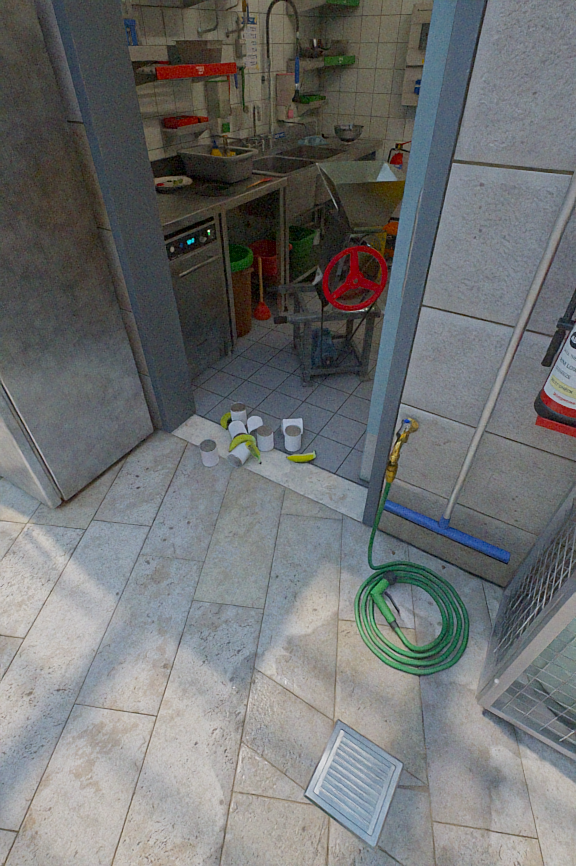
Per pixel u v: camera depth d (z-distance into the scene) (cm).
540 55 77.4
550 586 148.7
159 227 173.5
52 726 129.5
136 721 130.4
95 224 155.3
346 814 114.0
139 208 162.5
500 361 113.0
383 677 139.1
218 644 146.9
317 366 257.2
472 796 117.1
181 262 214.1
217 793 117.8
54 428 170.4
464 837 111.1
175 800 116.8
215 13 255.6
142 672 140.5
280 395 249.8
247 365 273.1
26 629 151.0
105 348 177.9
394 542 176.4
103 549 174.6
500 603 154.4
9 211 130.3
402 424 131.2
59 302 153.9
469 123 88.2
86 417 181.9
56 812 115.1
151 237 171.8
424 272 109.6
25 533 180.5
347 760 122.6
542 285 93.1
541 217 90.8
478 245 100.0
